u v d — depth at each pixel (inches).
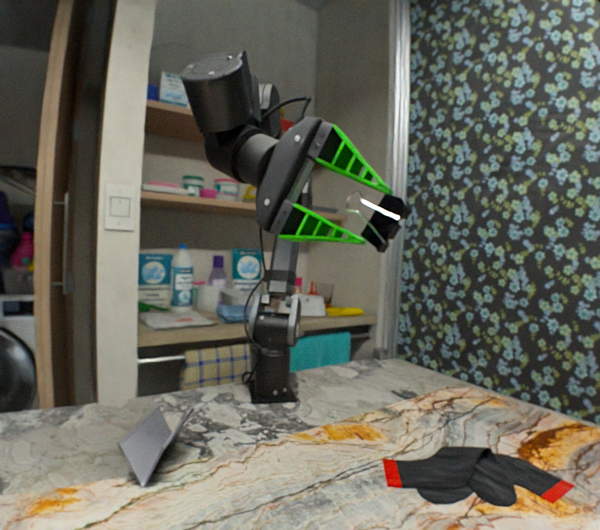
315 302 51.86
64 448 16.06
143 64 34.09
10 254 78.83
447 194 30.41
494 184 26.73
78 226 60.12
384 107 53.75
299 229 12.17
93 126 60.11
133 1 32.83
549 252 23.22
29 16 63.46
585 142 20.97
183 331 39.21
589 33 19.74
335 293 63.68
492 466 15.89
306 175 12.77
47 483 13.24
